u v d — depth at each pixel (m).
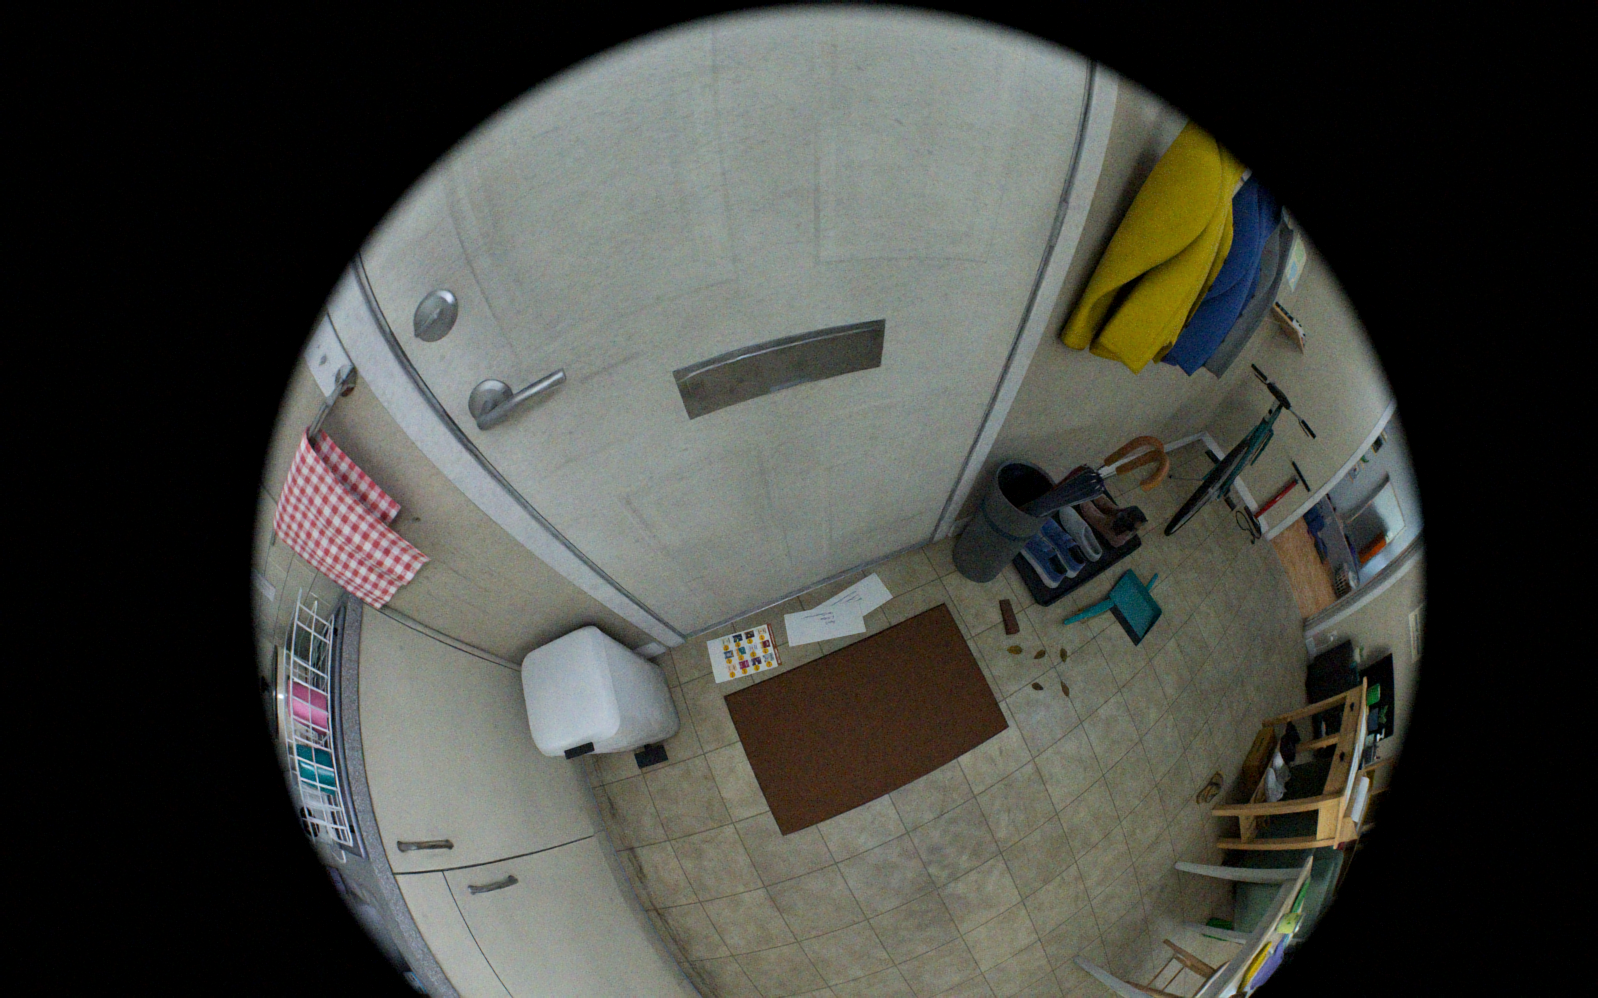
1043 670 1.101
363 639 0.236
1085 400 0.809
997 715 1.041
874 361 0.496
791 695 1.062
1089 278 0.409
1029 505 0.841
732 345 0.386
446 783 0.340
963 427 0.744
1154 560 1.283
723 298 0.321
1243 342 0.399
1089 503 1.314
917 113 0.135
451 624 0.492
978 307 0.449
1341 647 0.662
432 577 0.379
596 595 0.684
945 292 0.410
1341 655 0.630
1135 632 1.144
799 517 0.810
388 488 0.212
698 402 0.436
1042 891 0.797
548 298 0.209
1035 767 0.976
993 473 1.003
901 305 0.415
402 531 0.274
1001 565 1.089
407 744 0.279
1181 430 1.408
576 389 0.327
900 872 0.858
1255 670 1.054
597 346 0.296
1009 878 0.830
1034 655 1.121
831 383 0.511
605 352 0.309
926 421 0.680
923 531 1.173
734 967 0.692
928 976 0.685
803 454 0.633
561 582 0.608
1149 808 0.874
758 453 0.581
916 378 0.563
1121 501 1.402
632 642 0.977
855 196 0.244
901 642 1.131
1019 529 0.890
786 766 0.980
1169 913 0.635
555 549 0.514
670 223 0.209
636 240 0.209
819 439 0.615
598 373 0.327
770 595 1.111
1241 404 1.245
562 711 0.628
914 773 0.976
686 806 0.921
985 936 0.743
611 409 0.380
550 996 0.189
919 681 1.084
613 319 0.277
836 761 0.989
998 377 0.625
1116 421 0.999
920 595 1.199
